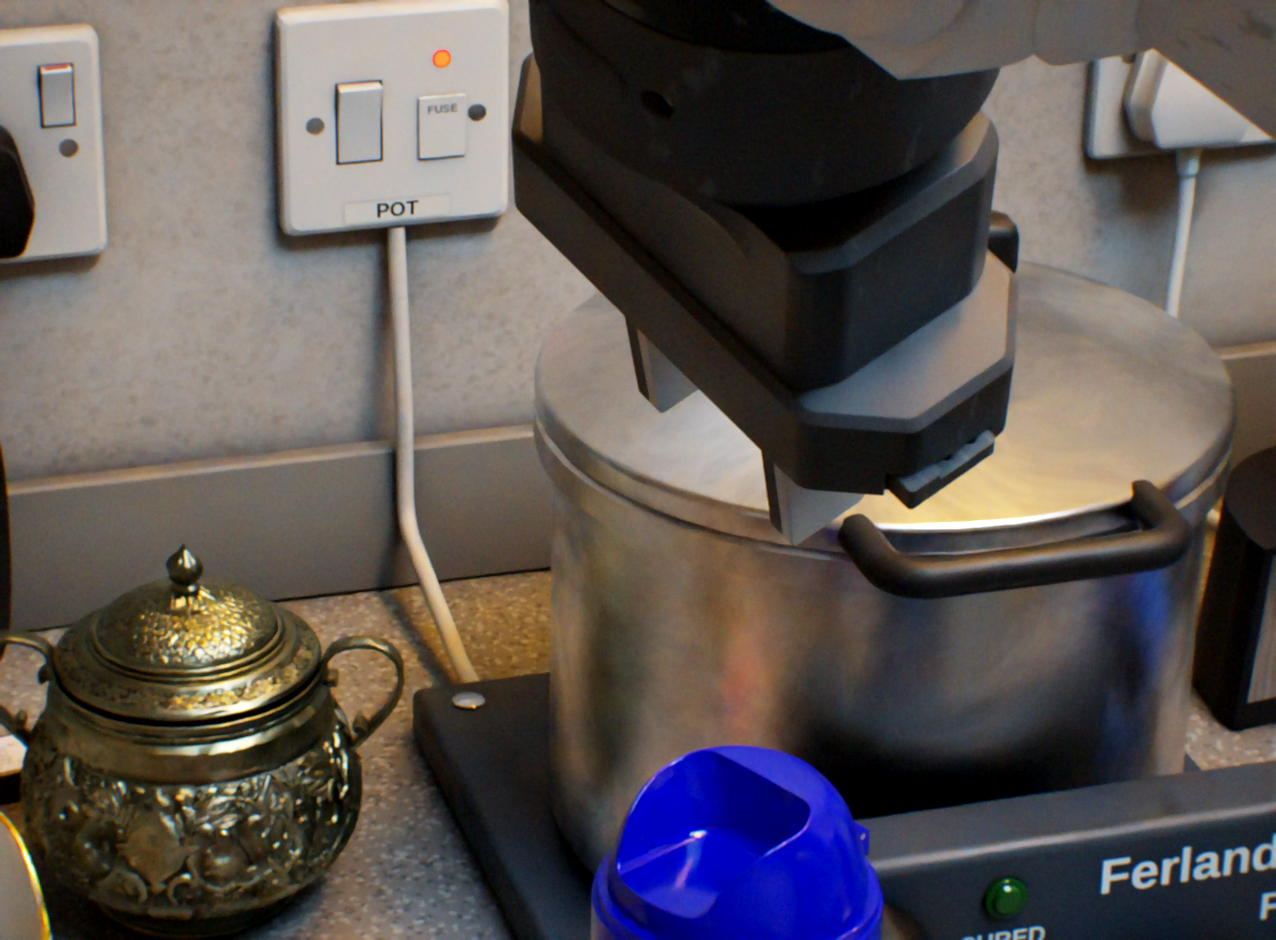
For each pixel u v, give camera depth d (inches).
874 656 44.05
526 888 47.88
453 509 56.68
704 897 38.26
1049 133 57.56
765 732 44.81
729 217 27.18
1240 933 44.90
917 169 27.27
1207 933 44.75
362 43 53.30
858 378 28.11
